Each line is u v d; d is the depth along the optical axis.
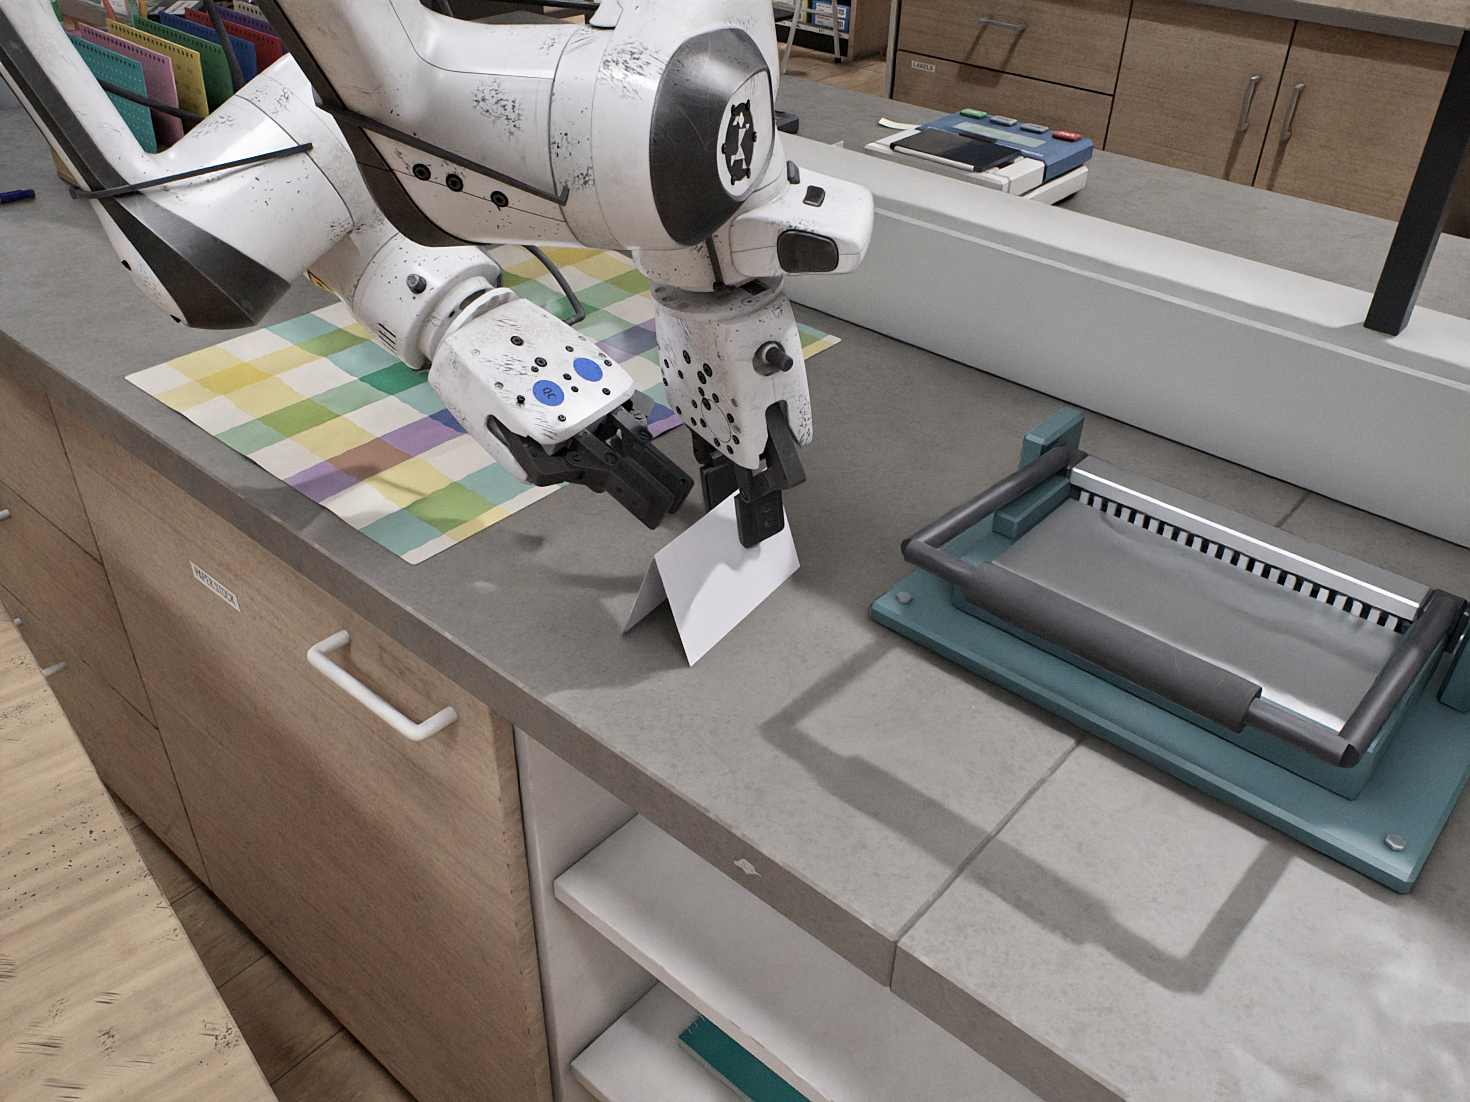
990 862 0.625
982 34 2.900
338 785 1.074
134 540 1.162
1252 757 0.671
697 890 0.930
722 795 0.659
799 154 1.194
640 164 0.505
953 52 2.969
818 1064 0.815
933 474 0.933
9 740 0.746
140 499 1.100
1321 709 0.647
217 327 0.712
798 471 0.708
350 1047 1.518
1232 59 2.558
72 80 0.628
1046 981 0.568
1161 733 0.685
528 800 0.880
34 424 1.216
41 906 0.646
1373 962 0.581
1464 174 2.511
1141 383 0.976
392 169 0.539
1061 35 2.776
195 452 0.936
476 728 0.839
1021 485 0.756
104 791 0.713
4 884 0.657
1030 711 0.718
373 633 0.886
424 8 0.529
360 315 0.788
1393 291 0.869
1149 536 0.777
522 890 0.931
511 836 0.892
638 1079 1.062
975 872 0.620
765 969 0.874
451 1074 1.214
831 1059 0.818
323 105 0.511
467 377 0.755
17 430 1.264
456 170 0.532
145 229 0.658
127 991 0.606
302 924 1.343
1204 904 0.606
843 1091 0.800
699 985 0.862
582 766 0.719
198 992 0.606
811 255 0.631
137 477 1.080
